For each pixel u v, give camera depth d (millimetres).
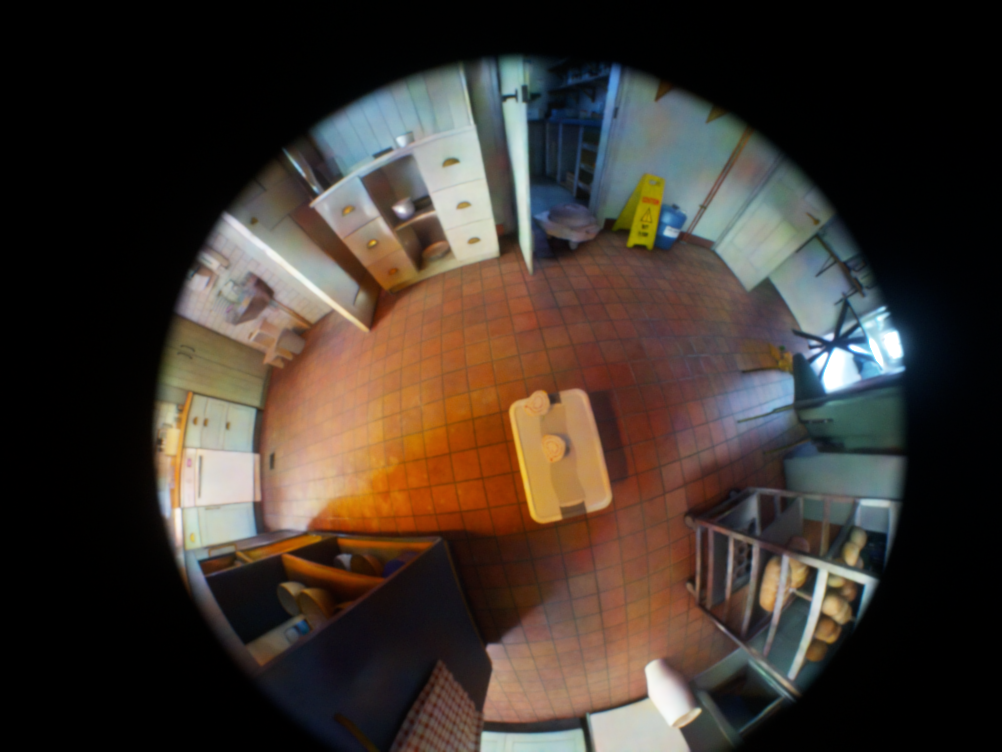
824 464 410
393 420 910
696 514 755
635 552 750
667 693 340
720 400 844
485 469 848
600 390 883
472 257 1042
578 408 633
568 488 597
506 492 828
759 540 309
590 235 901
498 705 560
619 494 802
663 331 928
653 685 428
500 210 913
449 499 832
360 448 896
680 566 712
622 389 879
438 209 606
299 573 329
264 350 967
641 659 604
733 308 962
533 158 1294
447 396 913
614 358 907
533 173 1575
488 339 955
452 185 492
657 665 544
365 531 815
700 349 902
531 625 705
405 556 596
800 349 879
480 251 988
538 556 774
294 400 1016
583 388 888
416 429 894
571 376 900
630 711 423
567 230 881
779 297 1012
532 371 912
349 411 941
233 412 654
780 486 713
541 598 734
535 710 543
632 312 955
